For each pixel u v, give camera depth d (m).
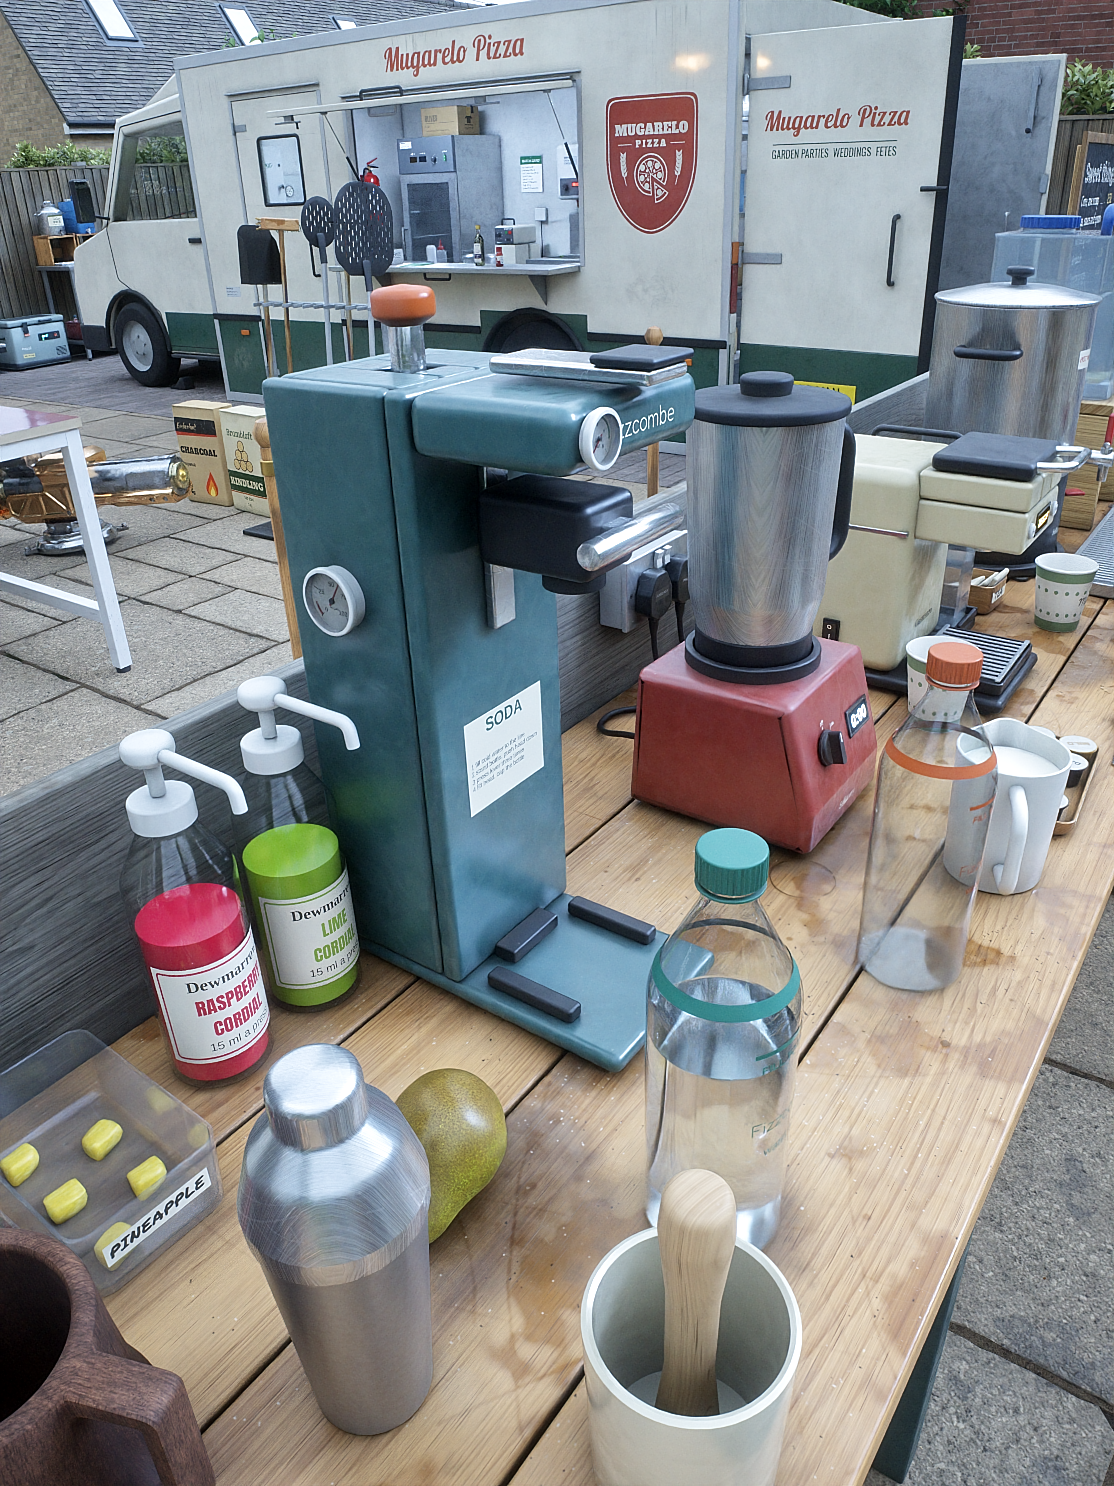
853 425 1.763
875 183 4.930
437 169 8.073
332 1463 0.532
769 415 0.857
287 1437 0.544
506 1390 0.564
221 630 3.882
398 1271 0.483
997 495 1.140
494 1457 0.533
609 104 5.448
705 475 0.913
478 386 0.622
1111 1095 1.816
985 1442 1.317
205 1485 0.437
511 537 0.667
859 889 0.953
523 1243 0.645
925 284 4.975
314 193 6.835
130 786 0.771
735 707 0.962
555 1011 0.784
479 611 0.725
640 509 1.269
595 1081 0.761
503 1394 0.562
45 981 0.751
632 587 1.216
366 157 8.578
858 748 1.045
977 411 1.559
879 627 1.268
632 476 5.658
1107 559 1.646
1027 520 1.136
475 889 0.806
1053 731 1.204
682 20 5.060
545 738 0.834
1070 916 0.907
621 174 5.567
